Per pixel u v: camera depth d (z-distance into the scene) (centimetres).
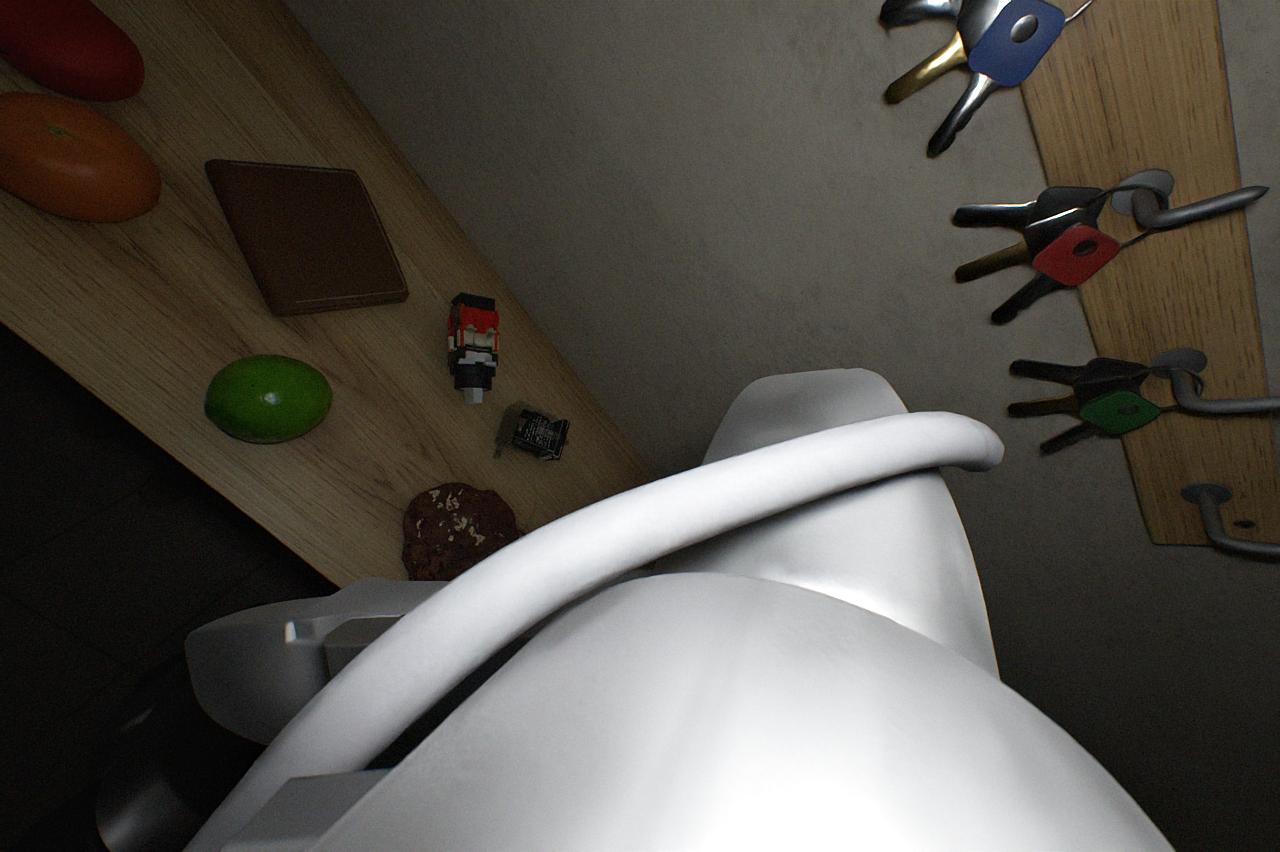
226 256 29.5
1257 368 19.2
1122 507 27.5
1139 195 17.0
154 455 82.7
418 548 32.4
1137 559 29.2
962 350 26.3
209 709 8.0
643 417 46.6
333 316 33.0
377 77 35.4
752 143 24.9
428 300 38.2
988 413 28.0
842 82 21.3
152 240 27.2
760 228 27.7
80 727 71.3
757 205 26.9
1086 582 32.3
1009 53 15.7
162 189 28.0
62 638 71.8
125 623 76.5
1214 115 15.6
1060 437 23.3
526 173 34.1
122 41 25.7
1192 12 14.5
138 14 28.9
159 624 79.0
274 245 30.0
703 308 33.8
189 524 84.0
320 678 6.9
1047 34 15.0
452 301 37.9
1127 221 18.3
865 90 21.0
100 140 23.2
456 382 36.5
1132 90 16.1
